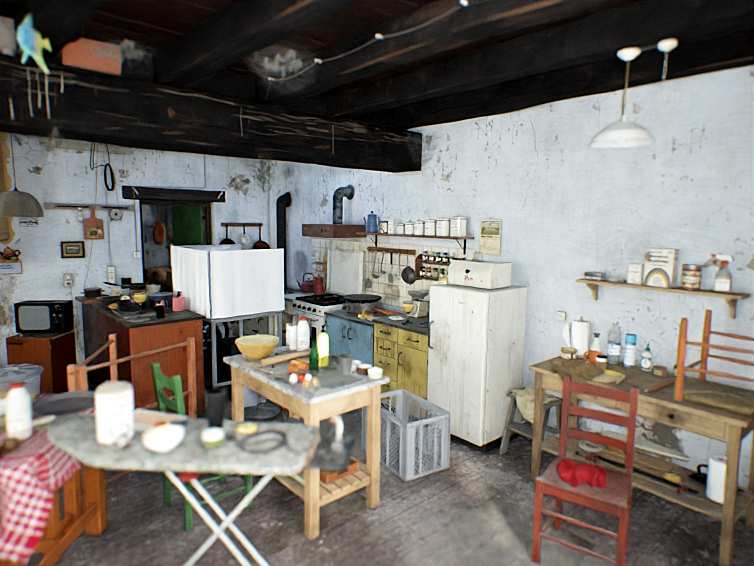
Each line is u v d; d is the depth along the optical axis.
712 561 2.687
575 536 2.854
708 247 3.071
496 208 4.179
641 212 3.339
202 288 4.603
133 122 3.094
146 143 3.234
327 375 3.017
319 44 2.966
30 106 2.759
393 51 2.601
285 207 6.540
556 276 3.821
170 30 2.826
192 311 4.688
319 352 3.200
